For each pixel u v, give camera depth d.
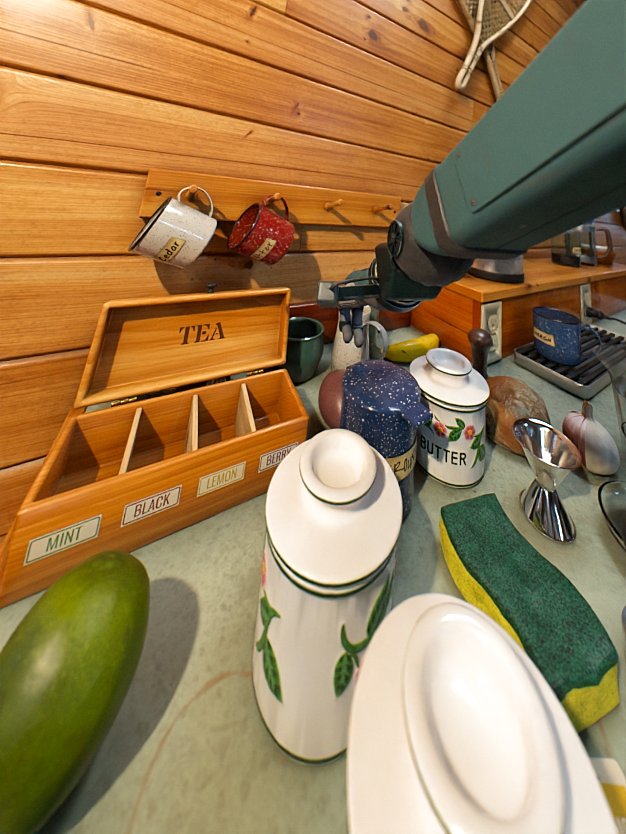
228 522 0.253
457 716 0.115
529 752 0.105
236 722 0.159
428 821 0.097
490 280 0.663
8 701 0.126
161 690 0.166
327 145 0.643
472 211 0.153
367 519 0.188
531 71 0.127
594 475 0.336
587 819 0.101
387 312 0.666
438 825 0.095
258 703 0.162
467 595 0.216
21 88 0.387
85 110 0.421
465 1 0.992
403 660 0.132
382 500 0.202
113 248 0.423
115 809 0.134
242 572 0.221
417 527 0.264
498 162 0.139
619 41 0.092
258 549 0.236
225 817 0.134
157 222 0.374
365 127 0.708
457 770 0.104
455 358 0.379
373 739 0.112
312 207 0.587
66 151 0.406
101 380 0.317
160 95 0.475
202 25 0.522
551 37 1.410
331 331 0.583
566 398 0.477
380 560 0.169
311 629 0.157
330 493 0.186
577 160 0.105
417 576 0.229
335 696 0.153
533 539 0.263
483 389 0.341
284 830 0.133
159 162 0.465
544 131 0.116
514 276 0.653
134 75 0.458
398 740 0.112
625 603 0.225
